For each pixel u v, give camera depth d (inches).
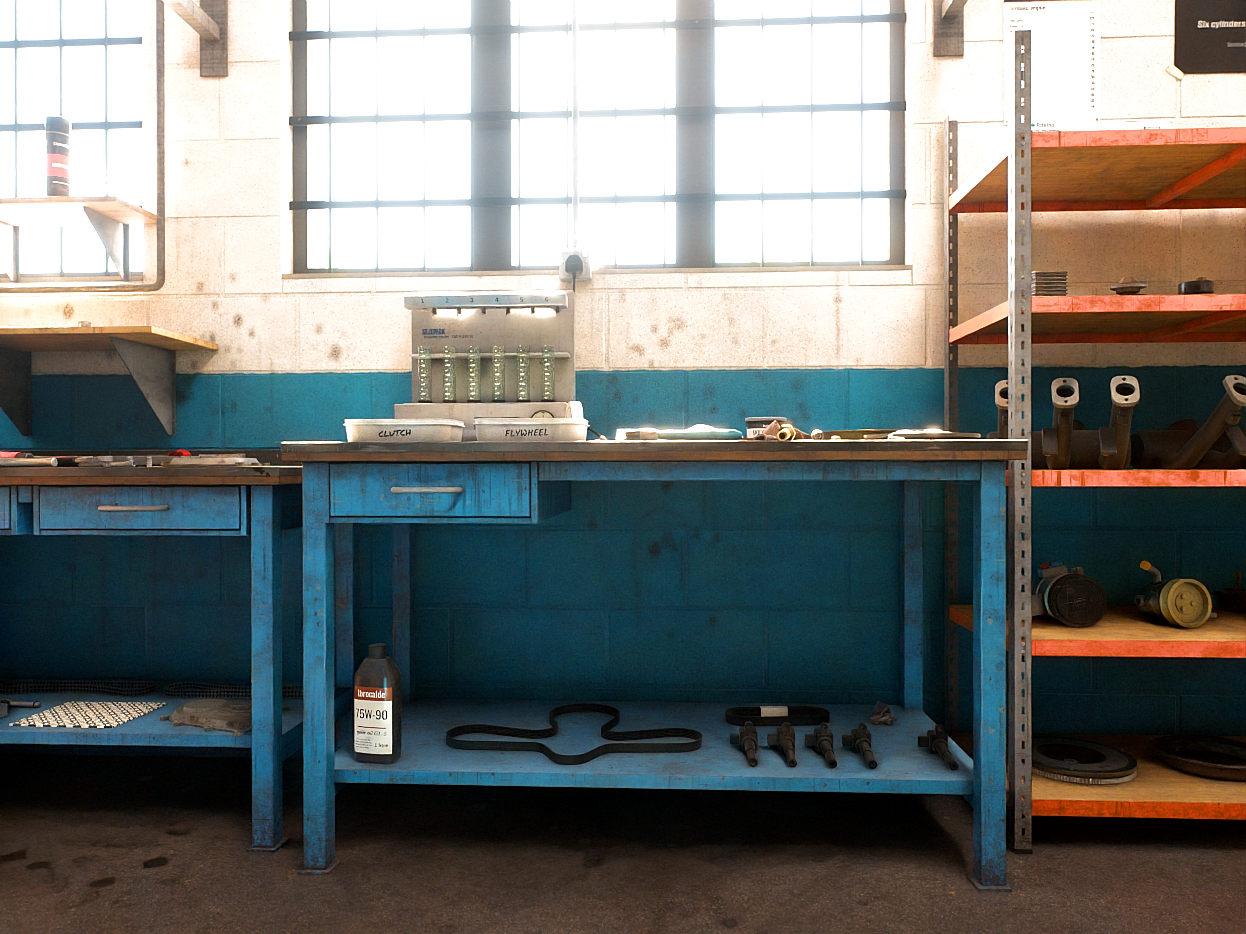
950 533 96.58
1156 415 95.30
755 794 89.76
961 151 96.40
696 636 98.17
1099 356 95.65
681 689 98.32
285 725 81.73
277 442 100.83
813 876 71.70
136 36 103.24
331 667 73.58
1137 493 95.43
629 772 73.50
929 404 96.66
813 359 97.38
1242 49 94.61
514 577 99.31
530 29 100.61
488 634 99.50
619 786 73.08
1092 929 63.40
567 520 98.94
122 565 101.88
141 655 101.78
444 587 99.75
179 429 101.46
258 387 100.93
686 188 101.03
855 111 98.63
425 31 101.12
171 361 101.20
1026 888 69.60
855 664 97.18
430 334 95.24
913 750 79.12
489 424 72.54
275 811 77.13
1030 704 75.72
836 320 97.23
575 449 69.94
